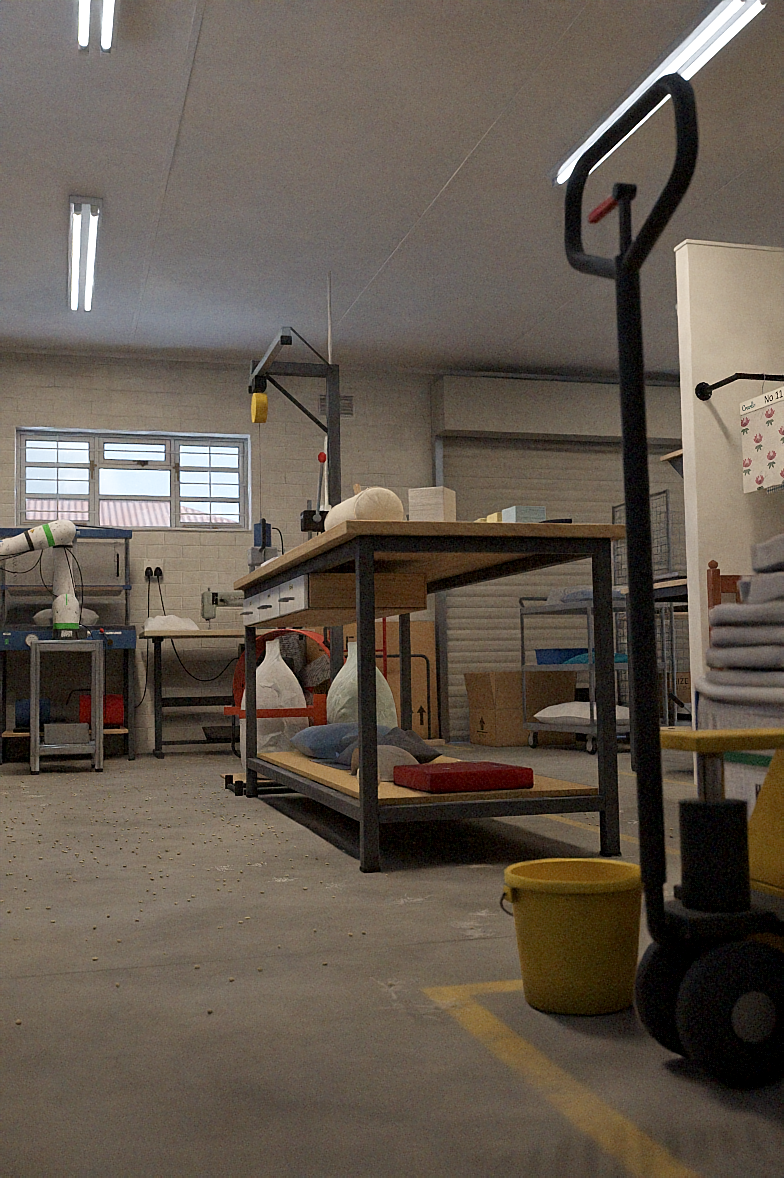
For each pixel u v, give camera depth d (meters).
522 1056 1.515
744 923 1.411
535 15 3.818
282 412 7.977
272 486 7.923
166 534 7.712
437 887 2.705
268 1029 1.650
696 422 4.964
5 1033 1.654
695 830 1.442
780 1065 1.389
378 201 5.306
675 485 8.707
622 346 1.475
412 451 8.206
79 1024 1.690
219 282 6.363
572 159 4.821
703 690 1.829
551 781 3.339
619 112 4.420
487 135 4.659
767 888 1.599
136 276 6.243
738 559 4.973
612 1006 1.690
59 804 4.606
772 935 1.588
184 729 7.657
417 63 4.106
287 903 2.550
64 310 6.799
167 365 7.790
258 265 6.109
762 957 1.393
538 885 1.692
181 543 7.734
